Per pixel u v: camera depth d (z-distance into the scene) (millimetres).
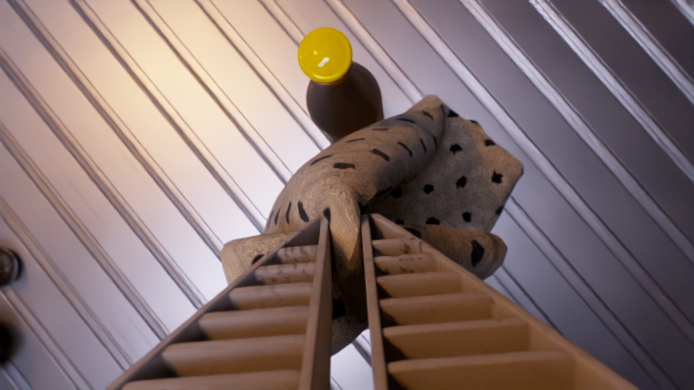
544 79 402
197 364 87
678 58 394
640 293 393
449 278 103
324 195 144
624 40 397
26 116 431
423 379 76
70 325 425
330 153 200
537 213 400
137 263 422
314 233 139
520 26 403
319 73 224
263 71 429
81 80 440
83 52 428
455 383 77
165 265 424
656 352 392
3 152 432
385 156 198
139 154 434
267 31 417
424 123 299
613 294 395
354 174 159
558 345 79
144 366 83
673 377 390
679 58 394
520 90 402
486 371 76
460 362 76
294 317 95
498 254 201
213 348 86
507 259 401
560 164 399
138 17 425
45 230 428
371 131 251
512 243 401
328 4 415
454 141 390
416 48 408
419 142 260
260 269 114
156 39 424
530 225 412
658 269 392
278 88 428
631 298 394
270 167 416
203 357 86
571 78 399
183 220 420
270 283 114
